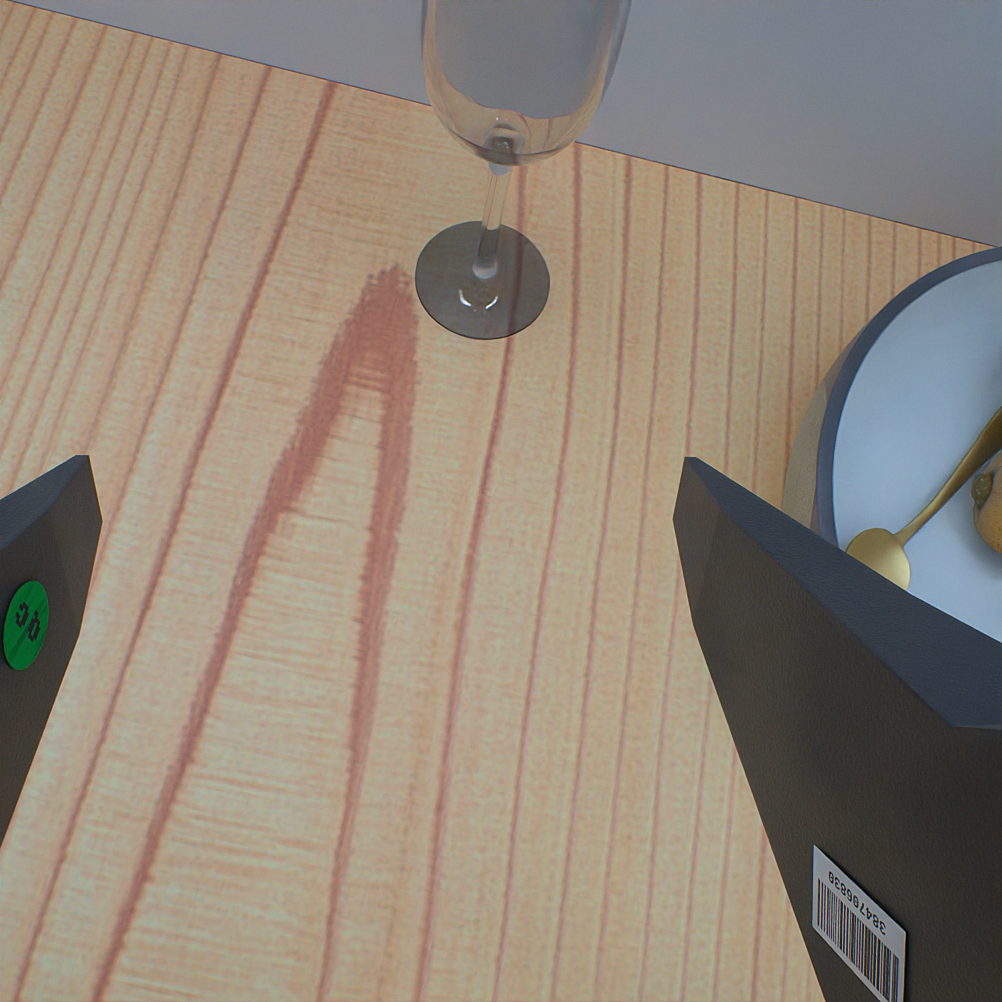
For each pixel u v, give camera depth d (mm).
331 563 378
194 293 411
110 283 409
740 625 111
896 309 350
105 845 337
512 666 372
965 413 417
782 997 342
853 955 94
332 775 352
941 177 427
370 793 351
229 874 338
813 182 447
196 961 328
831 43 376
